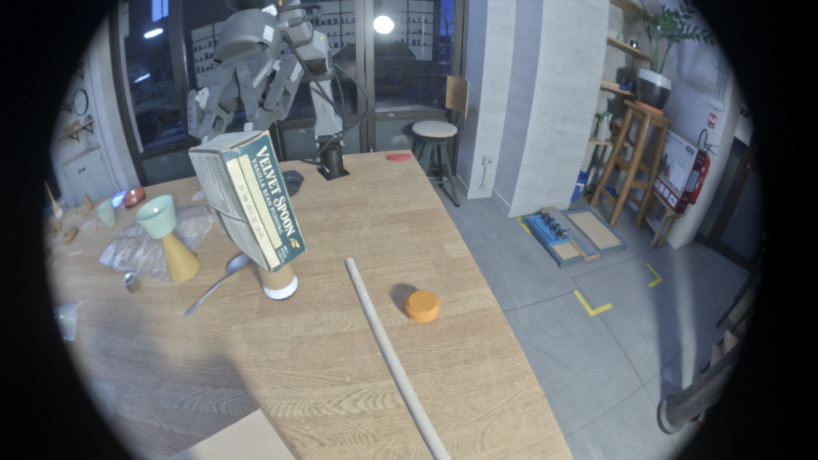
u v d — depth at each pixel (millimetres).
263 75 220
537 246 1801
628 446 657
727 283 1273
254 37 207
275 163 158
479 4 1518
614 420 792
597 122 2034
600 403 884
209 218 659
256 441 193
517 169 1884
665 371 902
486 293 483
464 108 1839
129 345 317
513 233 1919
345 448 268
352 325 427
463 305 462
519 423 289
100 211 553
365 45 1735
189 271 477
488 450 263
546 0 1177
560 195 2079
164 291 441
